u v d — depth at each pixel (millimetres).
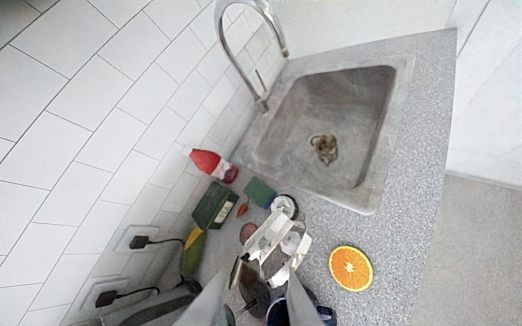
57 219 264
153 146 369
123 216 356
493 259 588
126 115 309
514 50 316
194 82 401
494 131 509
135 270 412
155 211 416
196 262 404
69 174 264
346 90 543
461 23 321
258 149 541
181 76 372
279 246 332
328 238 289
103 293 344
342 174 488
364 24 449
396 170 279
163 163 399
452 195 771
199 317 77
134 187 359
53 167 244
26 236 235
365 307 217
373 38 472
